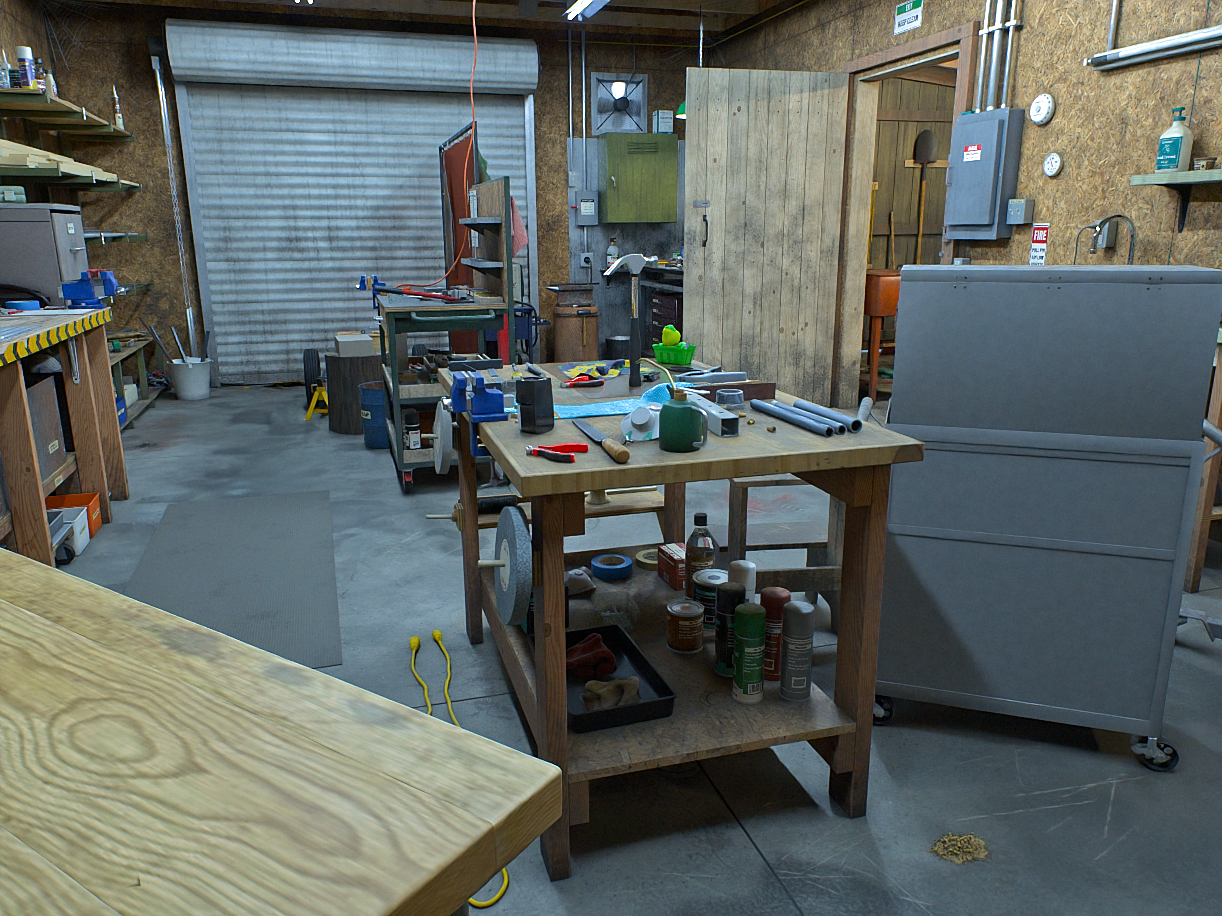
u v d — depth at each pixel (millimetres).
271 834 530
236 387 6986
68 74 6323
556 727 1612
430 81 6677
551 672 1583
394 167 7036
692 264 5535
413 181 7095
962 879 1690
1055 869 1716
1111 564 1952
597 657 2001
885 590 2124
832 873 1706
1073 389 1895
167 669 729
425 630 2742
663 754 1702
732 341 5722
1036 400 1922
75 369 3590
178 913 470
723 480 4341
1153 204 3621
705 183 5435
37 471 2939
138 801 562
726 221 5524
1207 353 1803
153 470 4592
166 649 764
